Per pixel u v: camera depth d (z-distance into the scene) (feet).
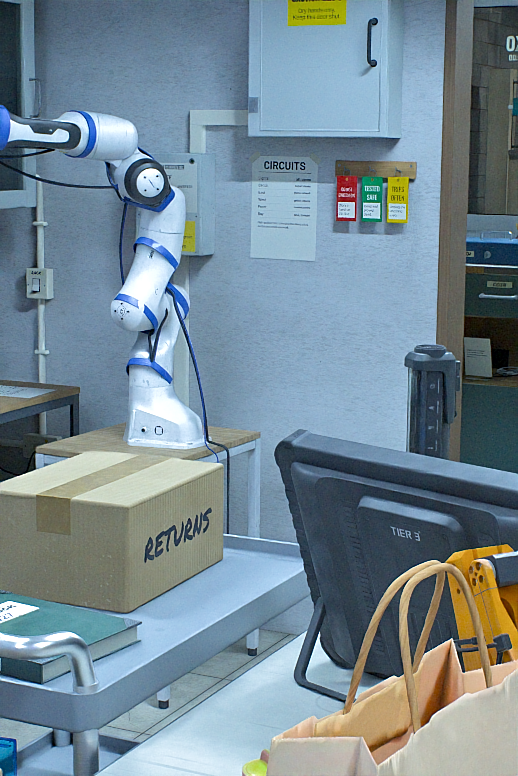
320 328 13.070
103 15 13.583
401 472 4.870
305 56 12.395
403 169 12.493
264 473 13.511
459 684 3.265
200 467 6.357
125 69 13.560
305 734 2.911
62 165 13.994
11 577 5.942
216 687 12.260
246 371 13.447
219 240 13.383
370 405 12.964
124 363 13.998
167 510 5.983
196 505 6.222
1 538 5.935
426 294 12.599
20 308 14.426
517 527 4.515
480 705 3.088
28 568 5.903
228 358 13.509
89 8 13.636
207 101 13.244
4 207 13.346
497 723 3.118
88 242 13.987
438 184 12.420
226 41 13.083
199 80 13.250
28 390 13.510
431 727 2.923
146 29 13.410
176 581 6.103
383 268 12.736
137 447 12.029
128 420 12.225
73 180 13.965
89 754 4.752
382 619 5.139
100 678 5.057
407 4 12.322
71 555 5.812
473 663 3.856
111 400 14.117
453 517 4.718
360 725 3.077
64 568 5.834
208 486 6.314
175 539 6.065
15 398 13.093
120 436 12.473
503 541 4.562
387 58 12.098
